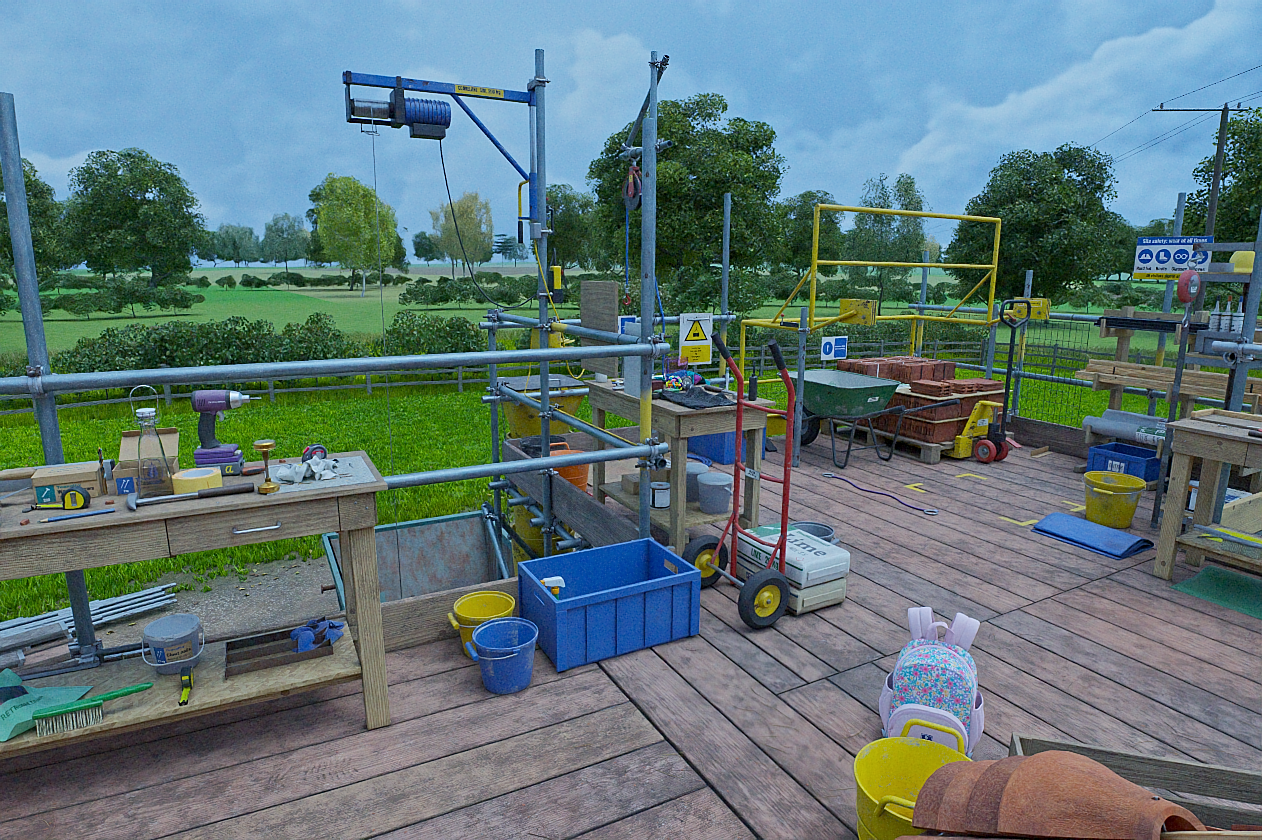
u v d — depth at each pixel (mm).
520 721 2281
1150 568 3474
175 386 22863
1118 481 4199
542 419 4155
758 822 1860
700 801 1936
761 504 4444
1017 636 2836
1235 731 2199
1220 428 3148
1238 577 3269
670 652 2710
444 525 8236
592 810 1900
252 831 1796
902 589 3257
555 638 2561
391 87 3557
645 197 2896
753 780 2019
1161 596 3167
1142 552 3679
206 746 2120
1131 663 2613
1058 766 1056
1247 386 4305
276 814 1857
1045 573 3425
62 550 1726
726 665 2621
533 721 2282
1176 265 4894
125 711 1919
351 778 2004
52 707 1825
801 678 2550
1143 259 5082
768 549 3103
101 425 17898
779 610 2896
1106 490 3999
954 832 1200
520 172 3949
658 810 1902
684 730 2244
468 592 2799
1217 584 3268
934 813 1298
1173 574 3401
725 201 5613
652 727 2258
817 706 2371
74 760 2031
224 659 2199
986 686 2479
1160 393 5028
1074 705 2360
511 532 5332
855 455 5640
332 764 2059
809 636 2833
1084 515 4255
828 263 5074
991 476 5086
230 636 2410
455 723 2265
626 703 2384
